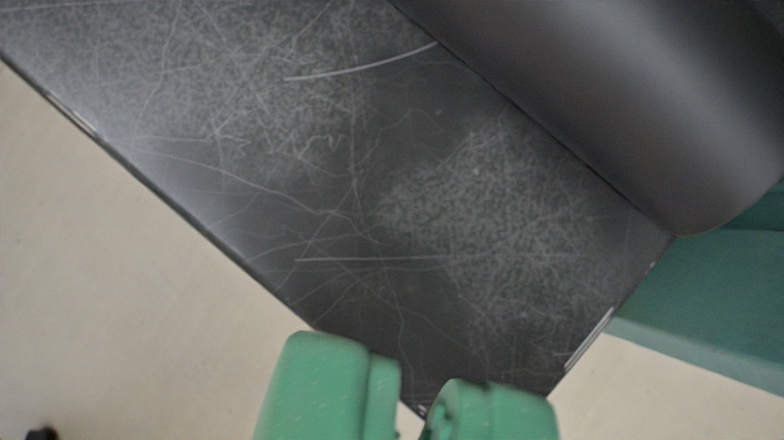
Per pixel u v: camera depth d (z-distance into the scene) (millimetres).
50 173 1128
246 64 318
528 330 336
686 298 574
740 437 1278
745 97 269
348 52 323
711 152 273
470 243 332
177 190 316
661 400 1257
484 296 333
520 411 91
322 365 87
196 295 1161
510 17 263
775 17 346
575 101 275
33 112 1122
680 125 270
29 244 1127
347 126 324
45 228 1130
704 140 272
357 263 326
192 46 315
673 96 267
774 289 489
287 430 81
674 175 281
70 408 1142
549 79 273
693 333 532
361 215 325
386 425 85
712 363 531
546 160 335
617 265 340
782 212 572
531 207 334
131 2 311
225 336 1168
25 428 1135
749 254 545
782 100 273
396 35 325
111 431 1151
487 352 334
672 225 300
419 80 327
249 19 317
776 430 1286
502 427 89
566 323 338
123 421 1153
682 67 264
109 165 1138
